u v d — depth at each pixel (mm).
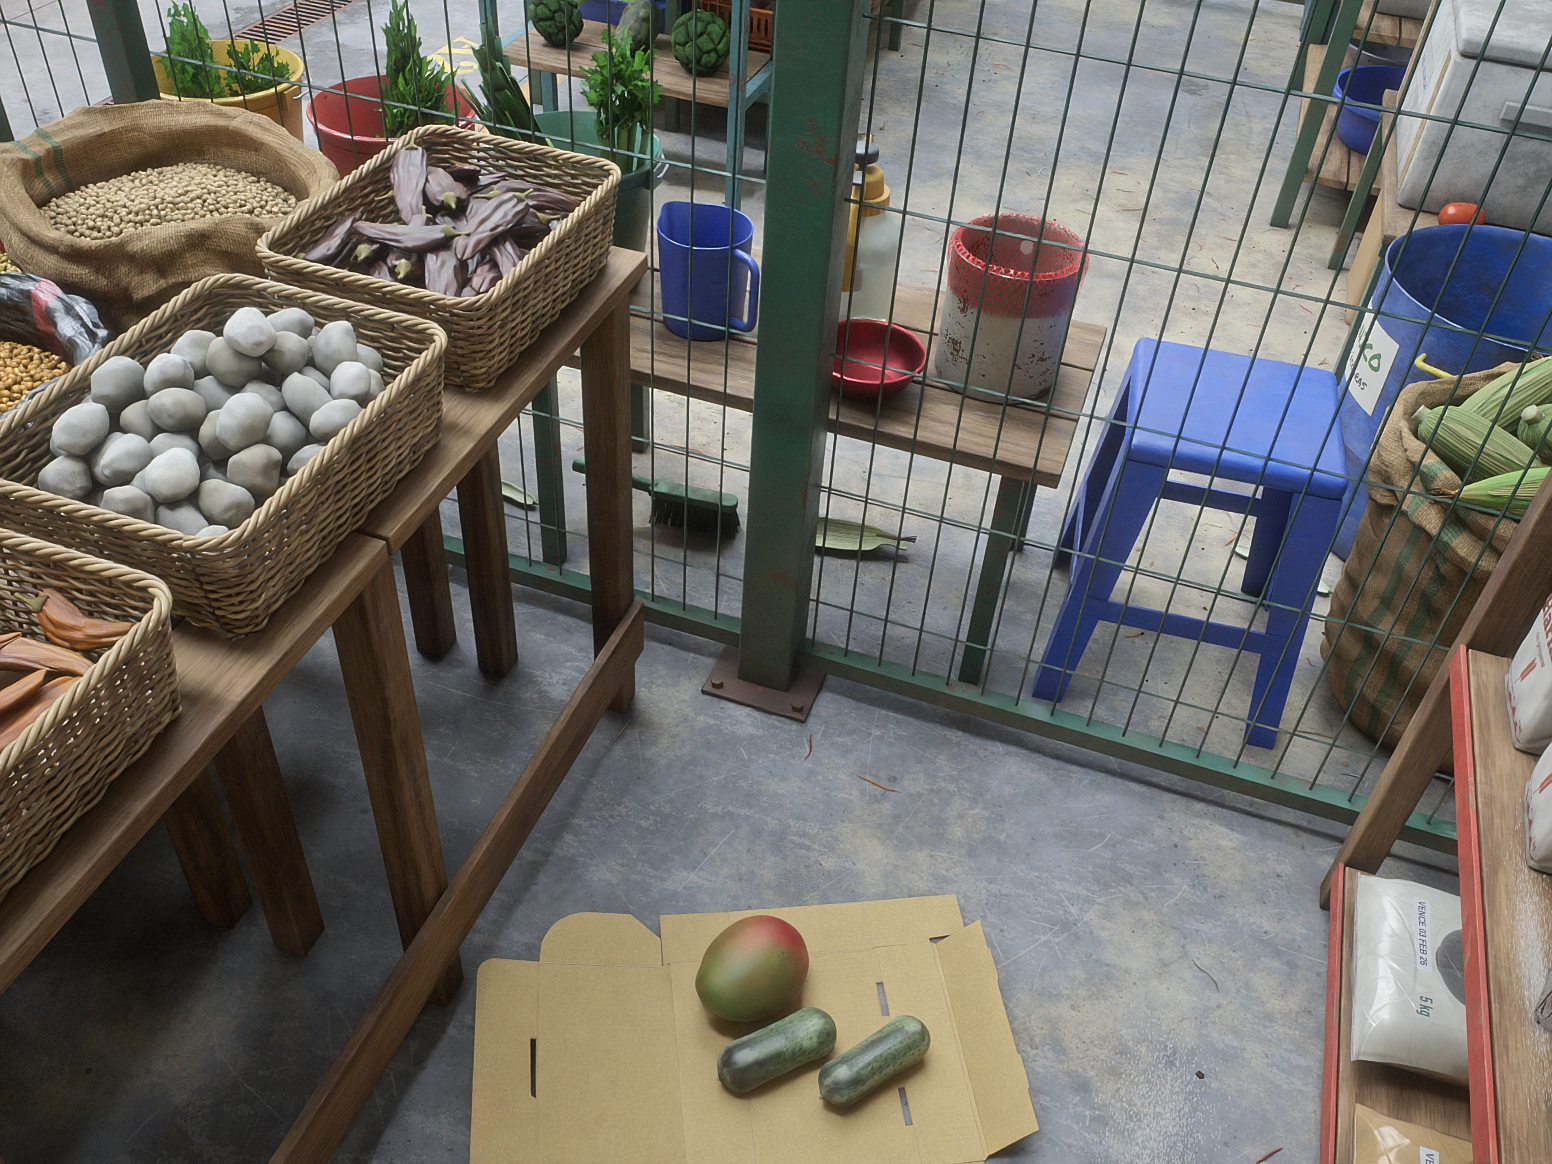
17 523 994
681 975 1603
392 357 1186
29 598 945
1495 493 1603
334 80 3527
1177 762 1818
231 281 1193
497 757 1843
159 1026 1519
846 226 1532
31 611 956
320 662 1957
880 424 1761
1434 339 1977
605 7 3390
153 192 1430
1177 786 1878
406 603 2060
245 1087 1472
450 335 1216
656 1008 1564
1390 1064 1425
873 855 1757
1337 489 1684
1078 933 1686
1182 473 2437
